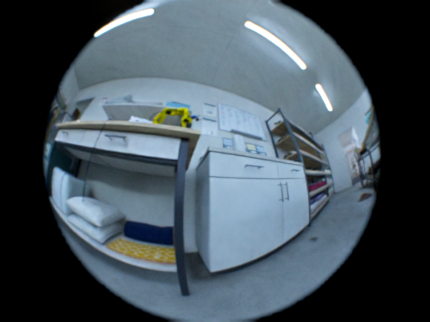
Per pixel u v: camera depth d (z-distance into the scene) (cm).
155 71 137.8
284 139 149.0
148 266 21.6
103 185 64.0
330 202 117.6
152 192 83.4
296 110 218.0
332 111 165.1
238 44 98.6
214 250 41.2
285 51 85.7
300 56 79.8
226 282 28.2
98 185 60.9
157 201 81.8
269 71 138.5
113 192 67.1
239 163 68.8
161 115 62.2
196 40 93.1
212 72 156.0
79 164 49.1
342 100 102.5
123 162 52.7
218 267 36.3
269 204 63.7
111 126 34.8
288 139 148.0
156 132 44.2
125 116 91.2
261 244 49.0
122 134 38.7
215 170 61.1
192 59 128.2
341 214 42.4
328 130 230.2
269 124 197.7
